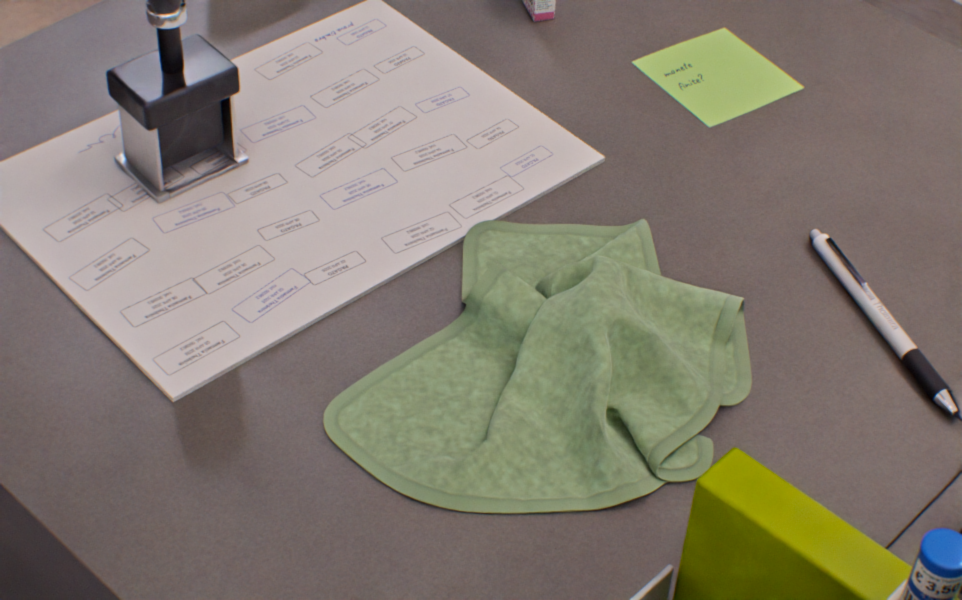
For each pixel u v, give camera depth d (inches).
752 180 36.98
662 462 30.56
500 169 36.63
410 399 31.47
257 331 32.52
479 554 28.92
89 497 29.39
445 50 39.86
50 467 29.85
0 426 30.50
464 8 41.43
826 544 24.33
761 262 34.97
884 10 105.07
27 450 30.12
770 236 35.60
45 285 33.32
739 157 37.57
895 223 36.14
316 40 39.89
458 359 32.30
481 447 29.82
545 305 32.02
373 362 32.22
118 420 30.77
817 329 33.55
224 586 28.14
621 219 35.76
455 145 37.17
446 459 29.94
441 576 28.53
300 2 41.25
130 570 28.27
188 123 34.99
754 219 35.99
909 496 30.41
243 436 30.64
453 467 29.65
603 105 38.75
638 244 34.20
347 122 37.58
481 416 31.25
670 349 31.65
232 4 41.03
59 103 37.74
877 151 38.00
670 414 31.18
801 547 24.27
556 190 36.37
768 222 35.94
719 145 37.86
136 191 35.43
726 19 41.68
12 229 34.34
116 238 34.30
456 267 34.36
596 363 30.90
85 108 37.65
